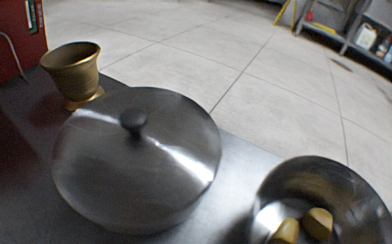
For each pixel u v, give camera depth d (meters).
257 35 1.585
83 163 0.170
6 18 0.249
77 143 0.186
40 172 0.223
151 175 0.174
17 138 0.253
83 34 1.155
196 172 0.186
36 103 0.320
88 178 0.161
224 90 0.827
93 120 0.212
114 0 2.169
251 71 1.008
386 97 1.217
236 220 0.225
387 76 1.783
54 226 0.179
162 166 0.183
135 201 0.155
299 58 1.339
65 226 0.183
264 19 2.278
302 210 0.241
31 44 0.355
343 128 0.768
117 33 1.200
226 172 0.277
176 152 0.197
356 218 0.197
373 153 0.674
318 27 1.707
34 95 0.336
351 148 0.675
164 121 0.226
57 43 1.023
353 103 0.976
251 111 0.746
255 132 0.662
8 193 0.187
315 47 1.735
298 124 0.733
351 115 0.867
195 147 0.207
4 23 0.252
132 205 0.152
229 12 2.211
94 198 0.150
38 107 0.313
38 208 0.188
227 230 0.215
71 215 0.194
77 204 0.145
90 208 0.144
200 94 0.779
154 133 0.210
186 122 0.232
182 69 0.913
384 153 0.686
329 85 1.084
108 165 0.173
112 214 0.145
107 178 0.164
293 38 1.795
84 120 0.211
